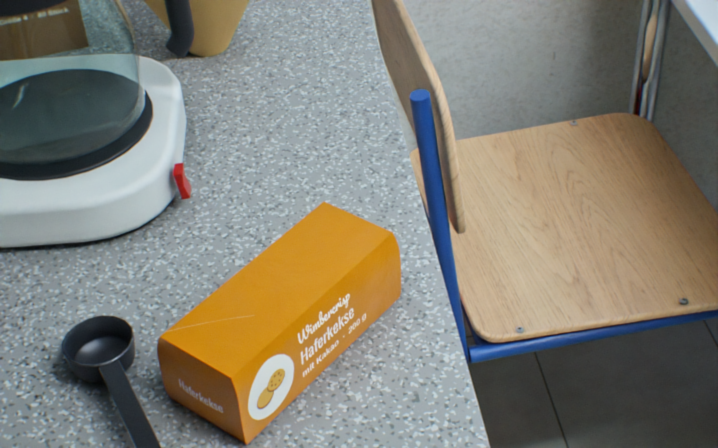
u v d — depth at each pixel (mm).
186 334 616
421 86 1173
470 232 1454
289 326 618
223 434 630
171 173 773
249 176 811
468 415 631
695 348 1892
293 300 633
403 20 1190
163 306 711
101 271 740
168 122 798
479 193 1515
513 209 1485
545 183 1524
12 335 698
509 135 1613
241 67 924
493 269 1398
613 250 1414
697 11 1286
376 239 669
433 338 678
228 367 596
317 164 818
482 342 1330
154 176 755
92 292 725
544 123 1823
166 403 649
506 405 1817
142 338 691
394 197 784
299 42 950
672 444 1742
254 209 781
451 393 644
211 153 835
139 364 674
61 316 709
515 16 1689
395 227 759
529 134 1612
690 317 1346
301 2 1002
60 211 735
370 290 671
